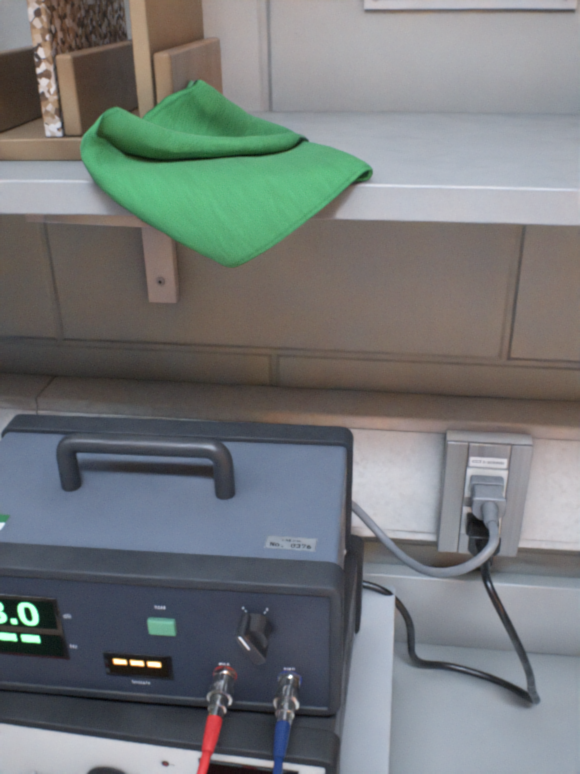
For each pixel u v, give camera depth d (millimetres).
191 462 525
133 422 566
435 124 516
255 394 698
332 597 411
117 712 470
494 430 648
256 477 508
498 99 573
